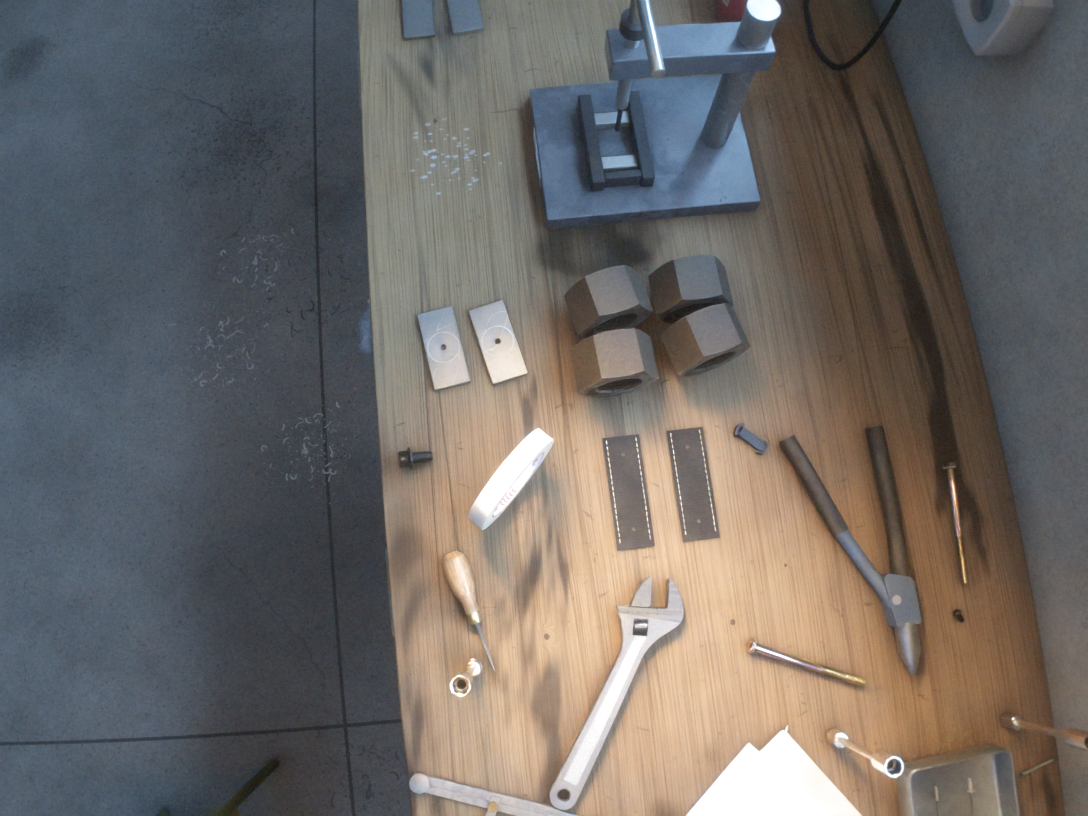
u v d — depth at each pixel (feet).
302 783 4.958
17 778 4.911
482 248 2.748
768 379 2.642
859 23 3.011
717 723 2.376
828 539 2.514
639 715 2.382
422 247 2.748
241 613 5.220
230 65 6.274
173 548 5.319
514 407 2.613
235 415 5.551
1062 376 2.226
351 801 4.935
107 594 5.235
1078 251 2.078
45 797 4.886
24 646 5.135
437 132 2.861
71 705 5.046
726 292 2.511
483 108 2.887
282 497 5.413
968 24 2.199
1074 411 2.186
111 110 6.177
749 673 2.413
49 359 5.646
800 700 2.392
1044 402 2.331
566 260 2.736
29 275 5.813
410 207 2.786
